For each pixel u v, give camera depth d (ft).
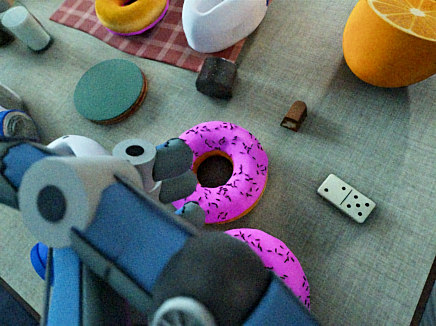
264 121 0.983
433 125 0.877
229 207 0.784
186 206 0.695
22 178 0.305
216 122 0.904
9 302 1.938
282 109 0.988
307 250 0.807
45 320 0.314
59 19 1.379
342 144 0.904
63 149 0.882
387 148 0.875
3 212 1.030
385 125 0.903
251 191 0.788
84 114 1.082
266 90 1.028
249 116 1.000
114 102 1.078
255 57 1.092
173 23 1.236
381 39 0.738
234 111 1.018
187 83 1.102
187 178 0.631
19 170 0.307
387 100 0.933
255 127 0.980
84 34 1.312
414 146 0.863
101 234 0.263
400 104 0.920
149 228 0.267
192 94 1.078
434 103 0.902
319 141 0.921
